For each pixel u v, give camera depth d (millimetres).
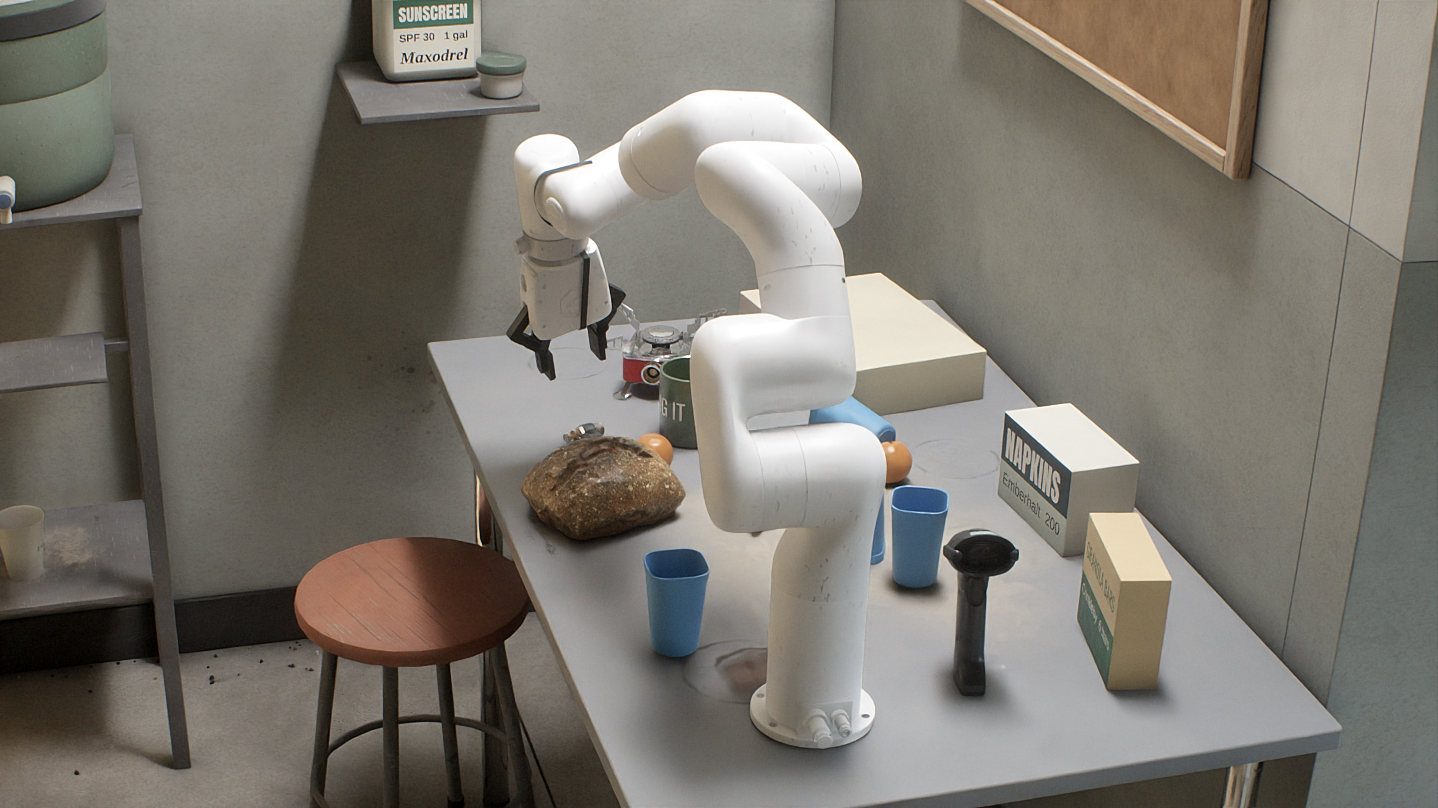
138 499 3575
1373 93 2031
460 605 2940
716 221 3623
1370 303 2092
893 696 2265
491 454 2737
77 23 2882
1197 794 2585
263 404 3558
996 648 2353
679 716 2223
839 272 2082
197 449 3563
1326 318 2177
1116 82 2519
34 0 2815
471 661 3722
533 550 2521
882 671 2307
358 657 2851
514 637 3795
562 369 2970
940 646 2354
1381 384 2092
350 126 3374
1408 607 2237
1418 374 2096
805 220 2066
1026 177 2858
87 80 2942
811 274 2064
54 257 3339
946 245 3162
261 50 3276
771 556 2521
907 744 2187
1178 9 2357
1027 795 2145
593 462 2529
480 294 3571
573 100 3454
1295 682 2303
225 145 3332
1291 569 2310
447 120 3413
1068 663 2329
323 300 3501
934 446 2786
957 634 2276
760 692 2244
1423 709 2314
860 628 2151
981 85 2962
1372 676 2269
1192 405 2488
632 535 2558
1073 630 2390
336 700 3605
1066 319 2795
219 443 3569
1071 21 2625
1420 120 1960
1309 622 2285
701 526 2581
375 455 3658
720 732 2199
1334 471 2200
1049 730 2214
